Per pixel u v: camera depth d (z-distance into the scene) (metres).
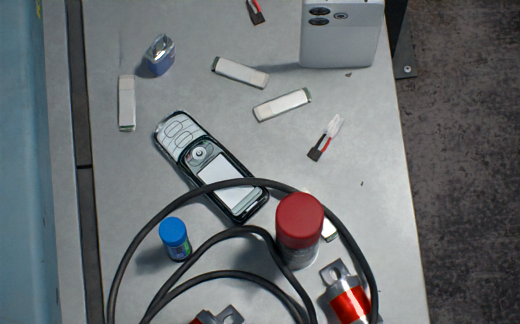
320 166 1.241
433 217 1.942
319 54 1.235
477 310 1.897
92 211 1.243
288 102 1.254
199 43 1.282
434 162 1.968
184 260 1.209
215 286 1.207
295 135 1.251
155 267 1.213
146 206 1.232
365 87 1.265
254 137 1.251
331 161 1.243
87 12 1.294
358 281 1.175
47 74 1.274
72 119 1.263
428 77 2.010
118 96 1.266
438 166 1.966
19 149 0.706
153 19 1.291
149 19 1.291
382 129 1.252
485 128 1.984
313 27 1.166
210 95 1.265
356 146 1.247
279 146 1.248
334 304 1.171
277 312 1.199
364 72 1.270
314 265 1.212
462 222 1.939
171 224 1.130
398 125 1.253
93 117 1.260
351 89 1.265
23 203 0.697
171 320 1.198
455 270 1.916
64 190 1.238
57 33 1.288
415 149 1.975
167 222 1.130
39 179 0.708
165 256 1.217
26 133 0.710
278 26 1.286
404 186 1.234
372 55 1.237
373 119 1.255
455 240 1.930
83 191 1.249
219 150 1.224
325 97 1.263
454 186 1.956
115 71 1.274
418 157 1.971
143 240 1.222
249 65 1.274
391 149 1.246
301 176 1.239
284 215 1.076
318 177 1.238
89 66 1.276
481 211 1.943
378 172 1.239
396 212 1.226
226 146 1.249
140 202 1.233
